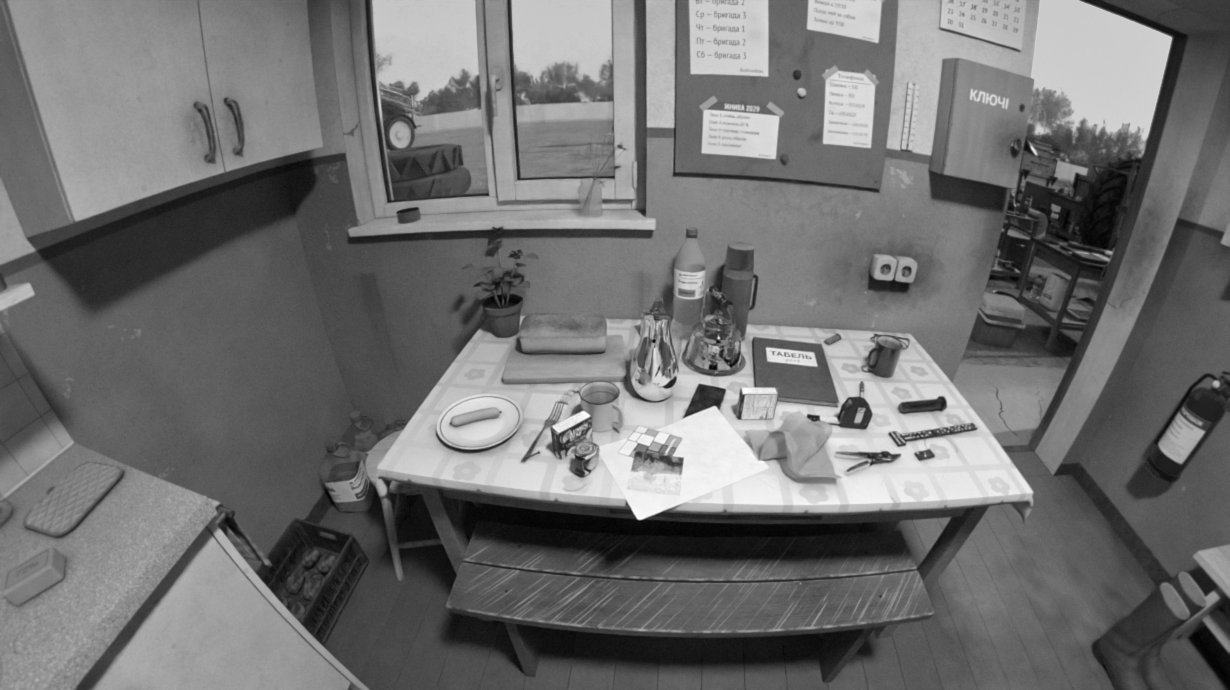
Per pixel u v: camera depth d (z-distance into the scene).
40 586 0.339
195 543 0.558
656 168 1.237
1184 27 0.731
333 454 1.534
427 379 1.716
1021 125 0.909
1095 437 1.481
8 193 0.457
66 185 0.447
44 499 0.473
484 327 1.441
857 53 0.978
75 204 0.470
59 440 0.595
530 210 1.442
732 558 1.028
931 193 1.145
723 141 1.160
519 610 0.914
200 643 0.523
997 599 1.171
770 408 0.996
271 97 0.911
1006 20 0.829
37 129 0.388
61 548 0.412
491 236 1.395
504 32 1.141
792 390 1.081
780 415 1.024
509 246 1.407
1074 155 34.221
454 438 0.952
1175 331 1.066
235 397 1.191
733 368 1.185
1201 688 0.653
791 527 1.601
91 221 0.659
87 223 0.649
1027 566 1.252
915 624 1.169
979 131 0.950
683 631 0.867
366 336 1.650
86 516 0.477
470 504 1.736
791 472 0.863
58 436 0.594
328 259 1.496
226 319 1.144
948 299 1.302
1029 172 8.381
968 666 0.995
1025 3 0.787
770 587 0.947
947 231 1.192
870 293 1.336
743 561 1.018
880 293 1.331
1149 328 1.186
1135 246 1.169
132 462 0.797
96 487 0.524
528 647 1.072
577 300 1.476
